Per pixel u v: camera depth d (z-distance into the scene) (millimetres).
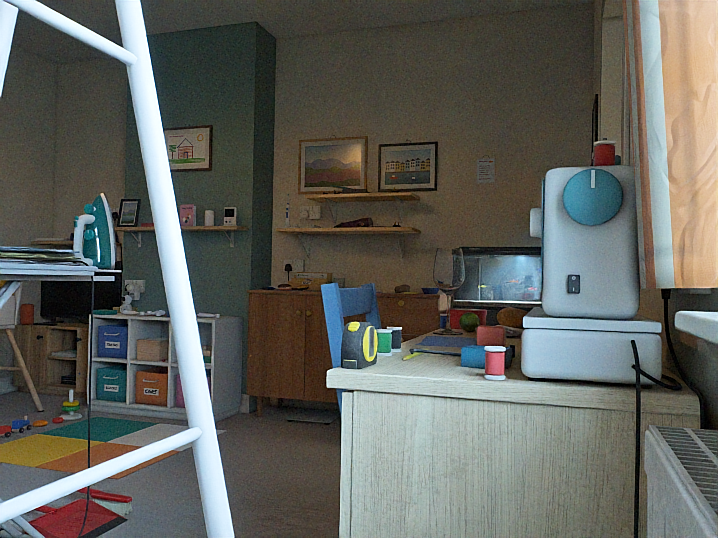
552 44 3688
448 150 3873
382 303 3538
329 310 1401
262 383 3767
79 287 4539
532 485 783
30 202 4629
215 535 374
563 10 3672
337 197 3866
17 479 2581
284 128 4230
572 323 783
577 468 767
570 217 789
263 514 2250
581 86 3633
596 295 778
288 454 3027
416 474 830
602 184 755
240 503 2355
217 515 375
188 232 4106
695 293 777
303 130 4185
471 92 3834
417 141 3936
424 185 3910
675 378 858
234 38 4024
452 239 3854
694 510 393
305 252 4113
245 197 3978
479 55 3823
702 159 609
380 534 845
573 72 3648
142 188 4227
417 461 830
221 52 4053
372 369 888
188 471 2732
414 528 830
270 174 4207
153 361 3783
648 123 643
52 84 4813
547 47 3697
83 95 4771
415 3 3680
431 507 823
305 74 4188
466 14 3817
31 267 1736
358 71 4070
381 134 4012
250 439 3296
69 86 4815
